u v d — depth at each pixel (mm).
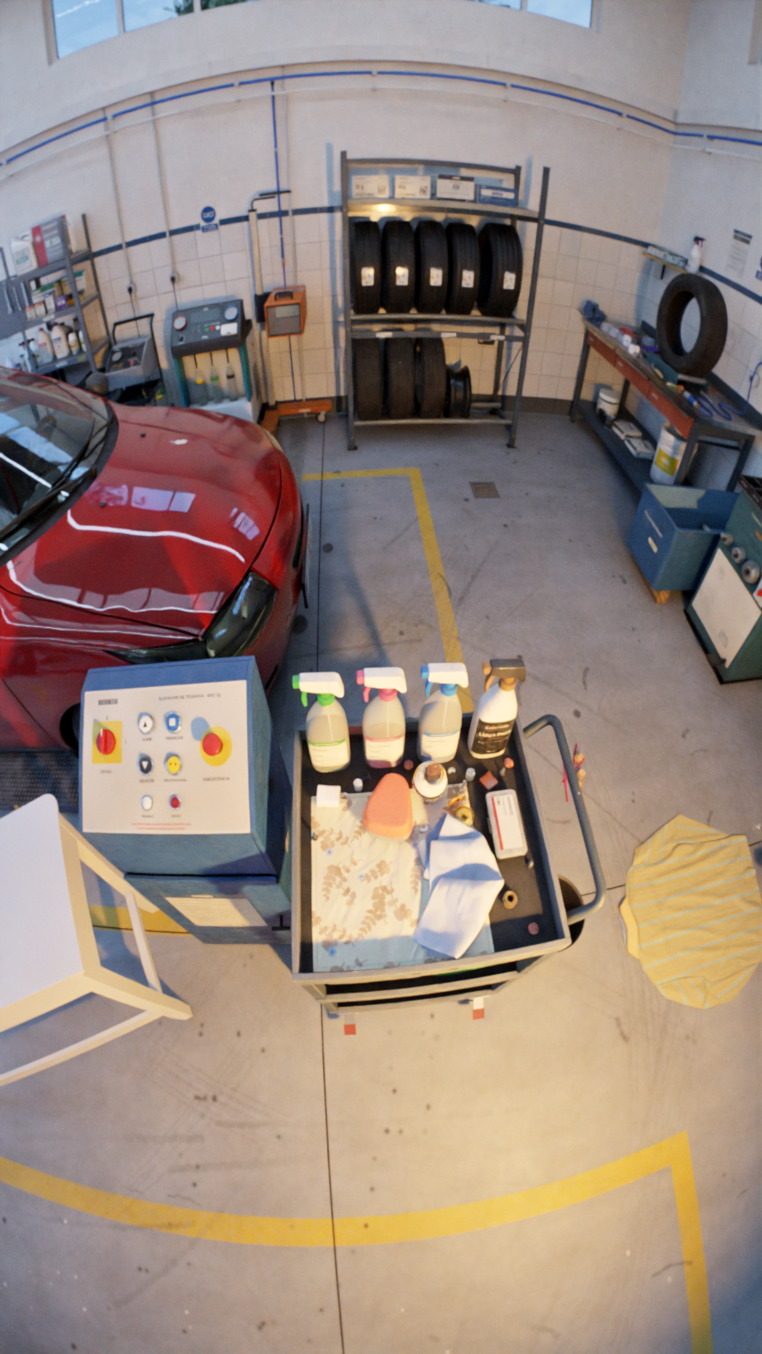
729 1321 626
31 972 798
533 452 3663
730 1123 1096
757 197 1802
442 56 2021
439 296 2864
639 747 2069
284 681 2284
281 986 1502
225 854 959
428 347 3219
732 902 1600
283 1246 975
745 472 2591
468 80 2141
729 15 1243
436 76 2121
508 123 2397
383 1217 1050
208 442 1969
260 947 1580
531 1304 837
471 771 1046
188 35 1735
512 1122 1225
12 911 872
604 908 1649
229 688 943
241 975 1516
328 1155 1172
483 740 1034
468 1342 772
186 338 2893
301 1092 1291
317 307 3353
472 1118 1242
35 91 1663
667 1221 935
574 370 3840
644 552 2606
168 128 2189
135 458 1769
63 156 2095
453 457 3556
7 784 1780
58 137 1945
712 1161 1029
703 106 1886
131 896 1423
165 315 3189
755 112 1502
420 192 2427
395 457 3539
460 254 2669
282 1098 1275
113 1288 782
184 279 3020
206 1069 1310
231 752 917
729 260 2241
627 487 3427
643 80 2018
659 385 2608
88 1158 1052
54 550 1416
